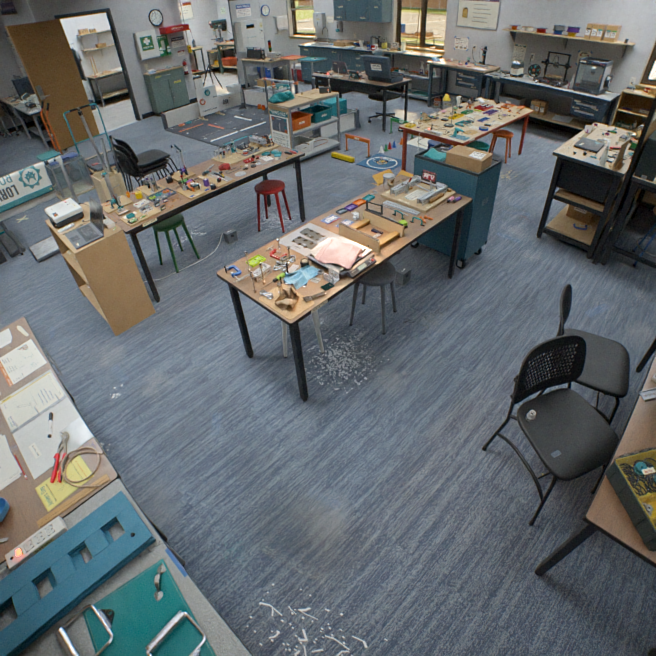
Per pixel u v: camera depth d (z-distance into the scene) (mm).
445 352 2923
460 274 3578
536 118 6746
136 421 2582
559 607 1692
